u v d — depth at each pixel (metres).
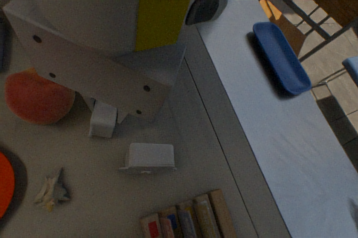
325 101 2.213
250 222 0.366
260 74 0.536
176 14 0.115
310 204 0.434
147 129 0.360
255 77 0.523
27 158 0.278
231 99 0.462
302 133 0.510
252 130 0.451
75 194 0.283
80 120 0.323
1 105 0.291
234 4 0.615
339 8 1.059
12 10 0.140
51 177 0.280
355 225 0.459
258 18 0.636
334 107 2.233
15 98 0.240
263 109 0.490
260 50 0.576
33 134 0.292
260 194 0.396
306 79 0.576
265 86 0.525
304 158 0.479
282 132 0.485
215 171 0.378
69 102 0.279
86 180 0.295
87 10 0.097
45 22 0.144
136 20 0.107
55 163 0.288
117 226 0.287
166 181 0.337
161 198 0.324
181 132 0.383
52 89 0.256
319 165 0.489
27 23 0.144
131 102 0.199
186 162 0.364
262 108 0.490
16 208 0.255
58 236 0.260
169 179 0.341
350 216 0.463
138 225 0.298
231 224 0.322
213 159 0.386
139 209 0.306
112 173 0.311
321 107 2.143
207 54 0.488
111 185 0.304
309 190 0.448
